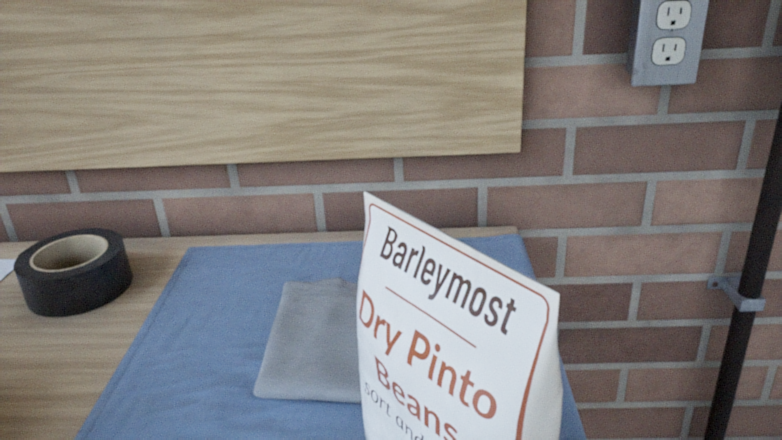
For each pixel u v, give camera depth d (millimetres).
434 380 353
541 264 884
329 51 739
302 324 636
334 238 830
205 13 725
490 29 722
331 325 633
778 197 770
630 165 814
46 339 672
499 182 831
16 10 730
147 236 885
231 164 832
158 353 638
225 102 771
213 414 559
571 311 918
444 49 734
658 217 846
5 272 796
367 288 397
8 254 840
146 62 752
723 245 862
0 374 626
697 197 831
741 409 990
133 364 626
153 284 756
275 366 583
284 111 774
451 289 347
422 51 736
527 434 323
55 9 728
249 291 730
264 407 565
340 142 790
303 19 724
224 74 756
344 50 738
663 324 923
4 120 791
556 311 295
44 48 749
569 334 936
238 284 744
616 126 792
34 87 771
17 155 812
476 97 758
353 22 724
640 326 926
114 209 867
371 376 415
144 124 787
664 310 912
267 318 682
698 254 869
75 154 809
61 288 691
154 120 785
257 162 829
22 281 697
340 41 734
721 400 918
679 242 862
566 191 833
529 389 312
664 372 962
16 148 807
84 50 748
